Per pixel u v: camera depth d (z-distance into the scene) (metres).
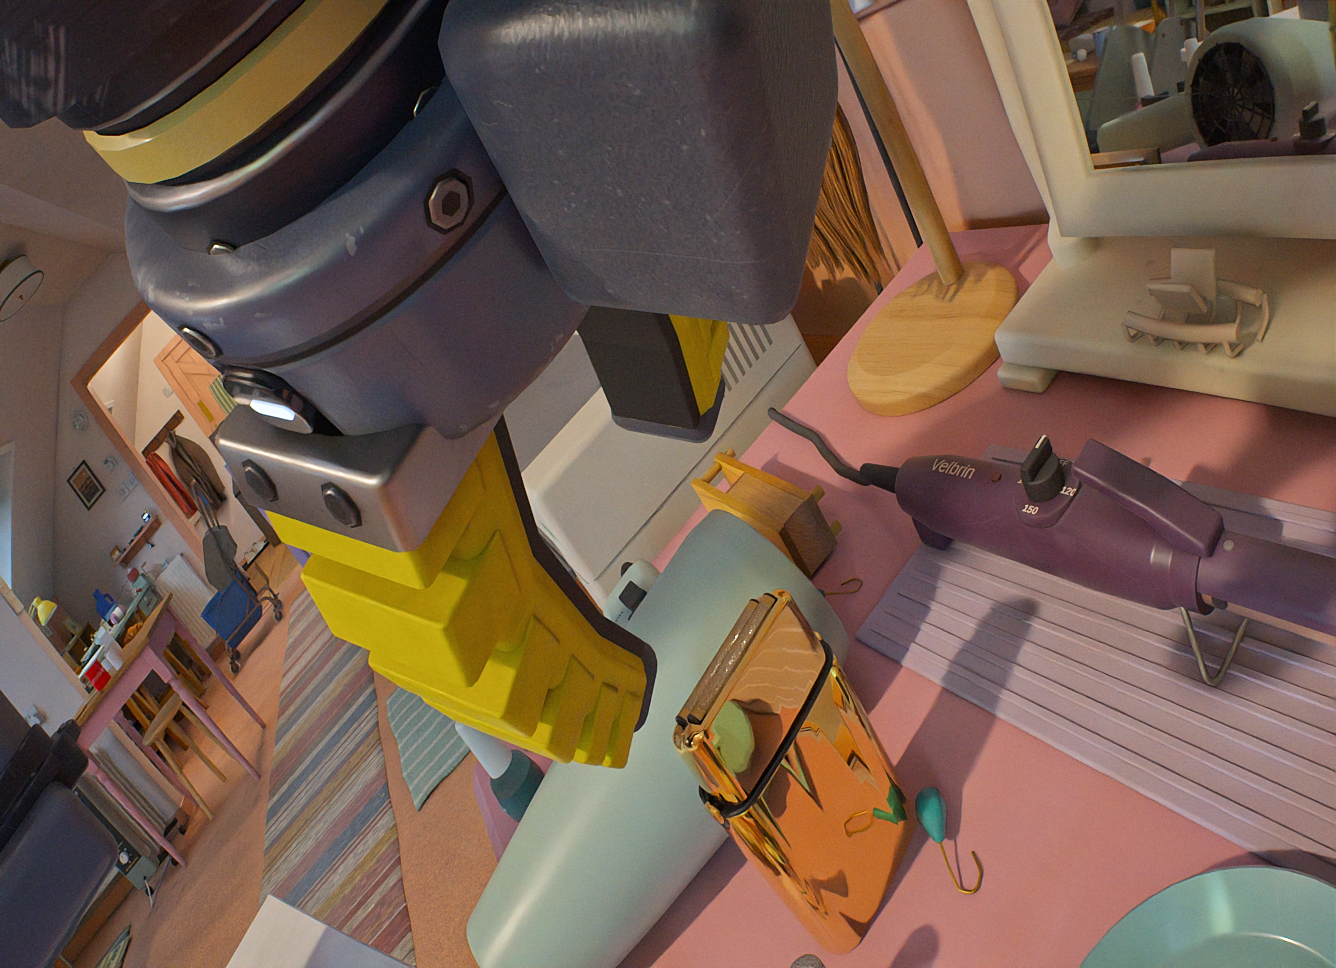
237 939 2.380
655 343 0.134
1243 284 0.285
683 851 0.306
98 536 5.380
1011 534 0.299
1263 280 0.301
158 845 3.307
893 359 0.492
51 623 4.999
